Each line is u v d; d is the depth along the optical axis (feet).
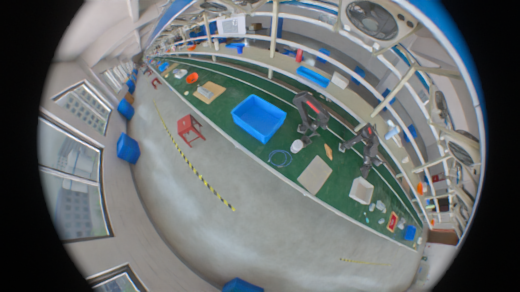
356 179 2.537
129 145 3.997
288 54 6.989
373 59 11.331
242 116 3.522
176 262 1.820
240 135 3.277
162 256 1.507
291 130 3.389
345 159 2.994
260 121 3.452
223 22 2.782
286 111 3.703
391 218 1.557
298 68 2.942
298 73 2.952
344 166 2.893
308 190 2.623
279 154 3.058
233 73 4.725
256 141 3.207
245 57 3.480
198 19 3.069
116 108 4.405
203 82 4.490
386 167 2.751
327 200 2.475
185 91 4.272
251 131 3.138
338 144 3.223
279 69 3.069
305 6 1.829
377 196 2.272
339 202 2.411
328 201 2.459
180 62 6.357
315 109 2.387
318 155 3.056
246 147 3.123
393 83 5.603
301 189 2.644
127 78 7.570
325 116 2.347
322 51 9.667
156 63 8.747
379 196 2.252
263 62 3.265
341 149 3.108
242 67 4.923
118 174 2.475
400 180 2.290
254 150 3.092
